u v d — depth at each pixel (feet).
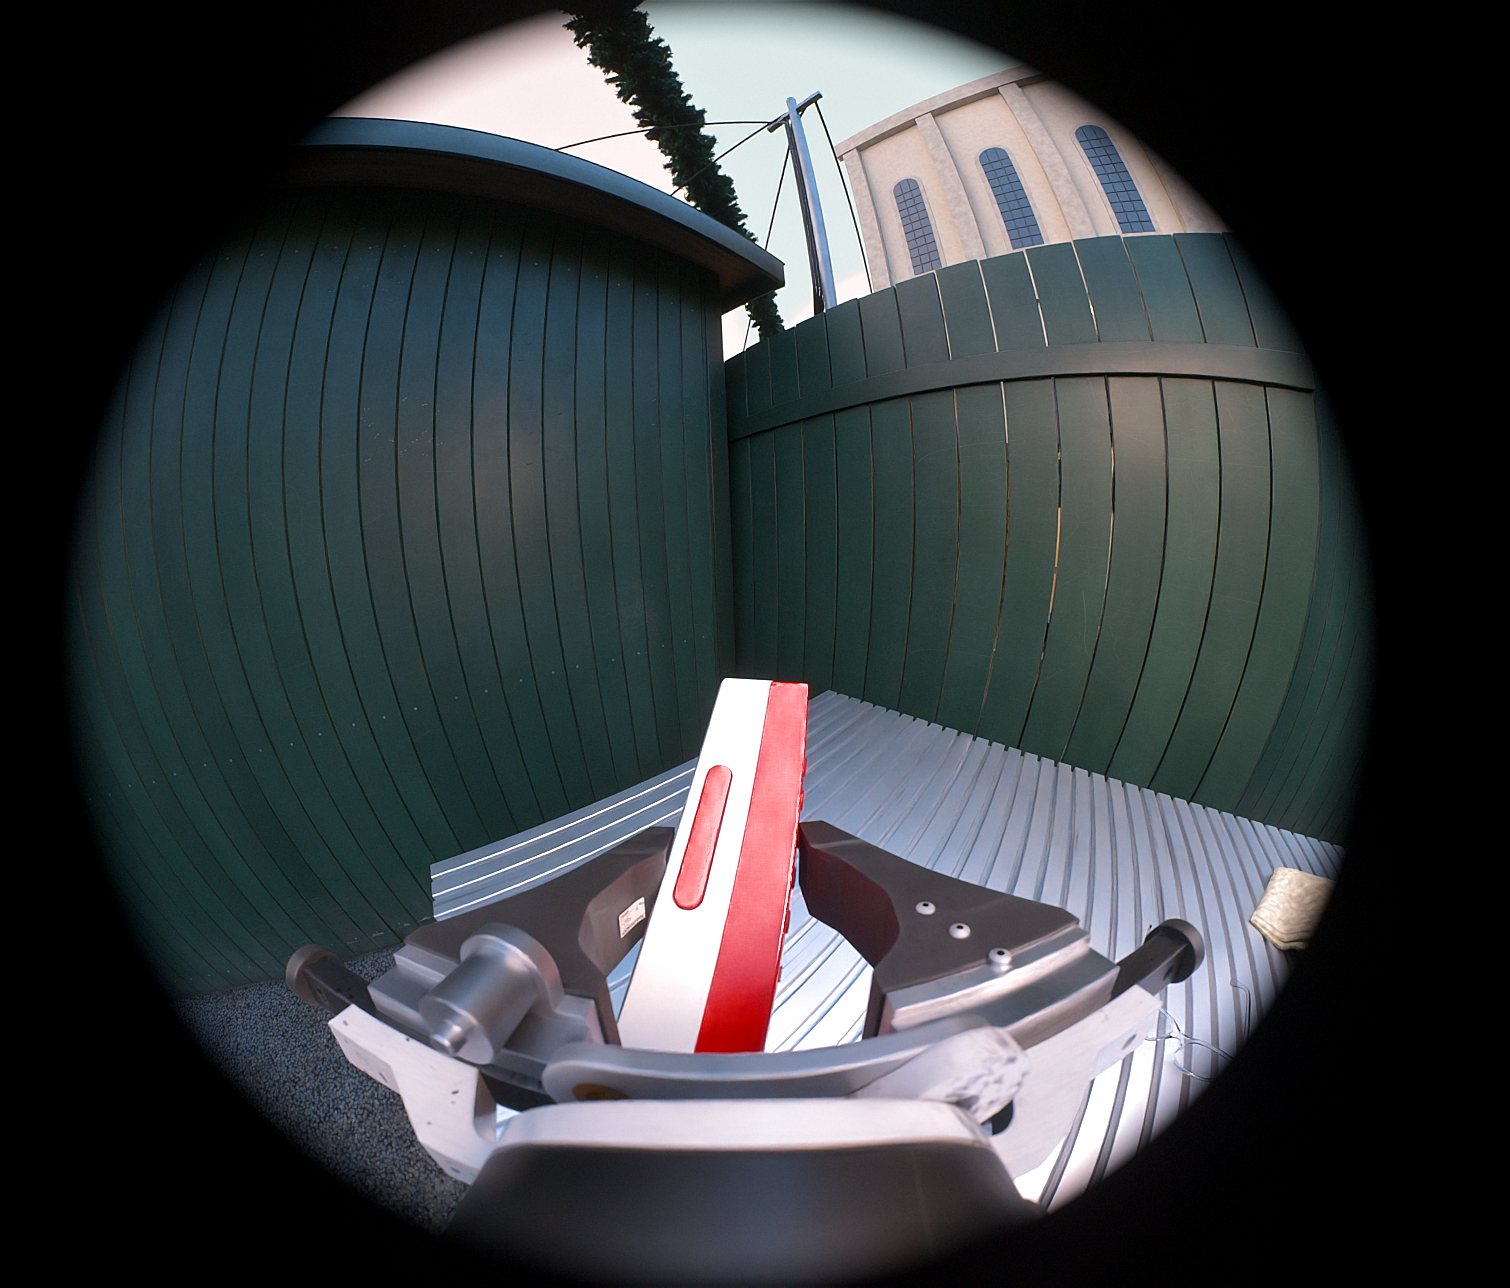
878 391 2.672
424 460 2.020
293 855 1.528
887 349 2.483
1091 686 1.906
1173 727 1.368
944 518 2.630
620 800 1.626
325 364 1.233
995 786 1.502
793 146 1.978
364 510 1.801
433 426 1.988
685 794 1.675
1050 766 1.490
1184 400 0.861
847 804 1.524
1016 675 2.406
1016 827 1.163
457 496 2.273
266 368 0.900
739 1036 0.181
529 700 3.027
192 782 0.890
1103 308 1.020
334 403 1.396
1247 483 0.669
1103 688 1.827
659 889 0.293
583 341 2.544
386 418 1.716
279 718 1.518
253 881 1.186
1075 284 1.079
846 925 0.247
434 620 2.353
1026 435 1.894
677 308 3.028
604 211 1.928
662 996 0.211
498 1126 0.290
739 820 0.340
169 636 0.775
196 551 0.882
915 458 2.671
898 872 0.227
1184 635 1.269
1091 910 0.668
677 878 0.296
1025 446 1.929
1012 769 1.550
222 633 1.130
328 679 1.803
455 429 2.108
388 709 2.173
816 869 0.292
